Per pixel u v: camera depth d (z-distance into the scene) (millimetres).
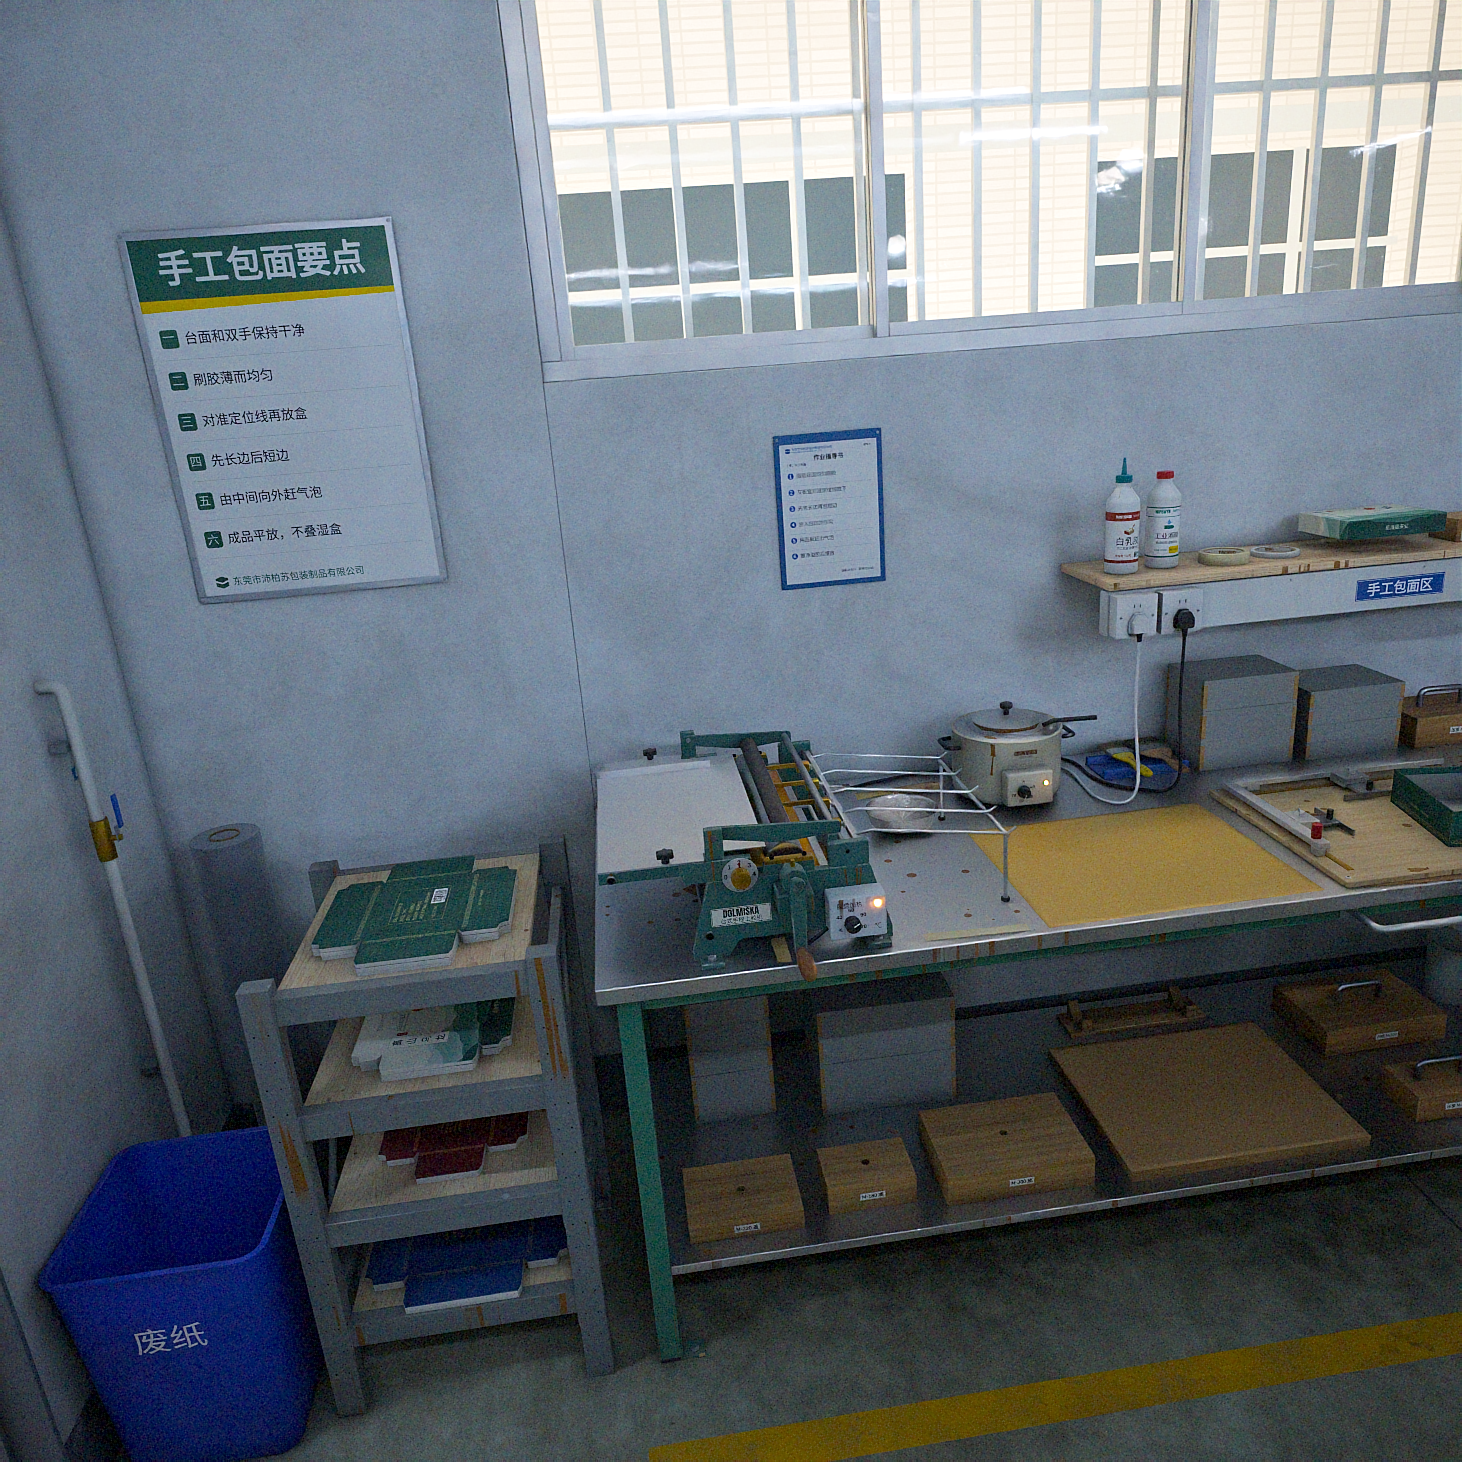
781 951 1843
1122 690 2600
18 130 1996
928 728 2569
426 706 2409
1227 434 2442
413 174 2094
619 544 2353
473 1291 1975
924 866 2110
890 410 2337
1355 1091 2370
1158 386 2391
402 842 2497
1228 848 2088
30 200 2031
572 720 2459
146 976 2155
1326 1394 1900
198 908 2486
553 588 2364
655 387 2265
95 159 2024
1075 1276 2179
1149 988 2867
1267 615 2320
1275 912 1880
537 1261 2036
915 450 2369
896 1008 2356
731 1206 2119
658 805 2022
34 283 2072
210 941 2513
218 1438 1902
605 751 2490
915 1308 2134
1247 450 2459
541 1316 1988
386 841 2492
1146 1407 1901
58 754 2015
